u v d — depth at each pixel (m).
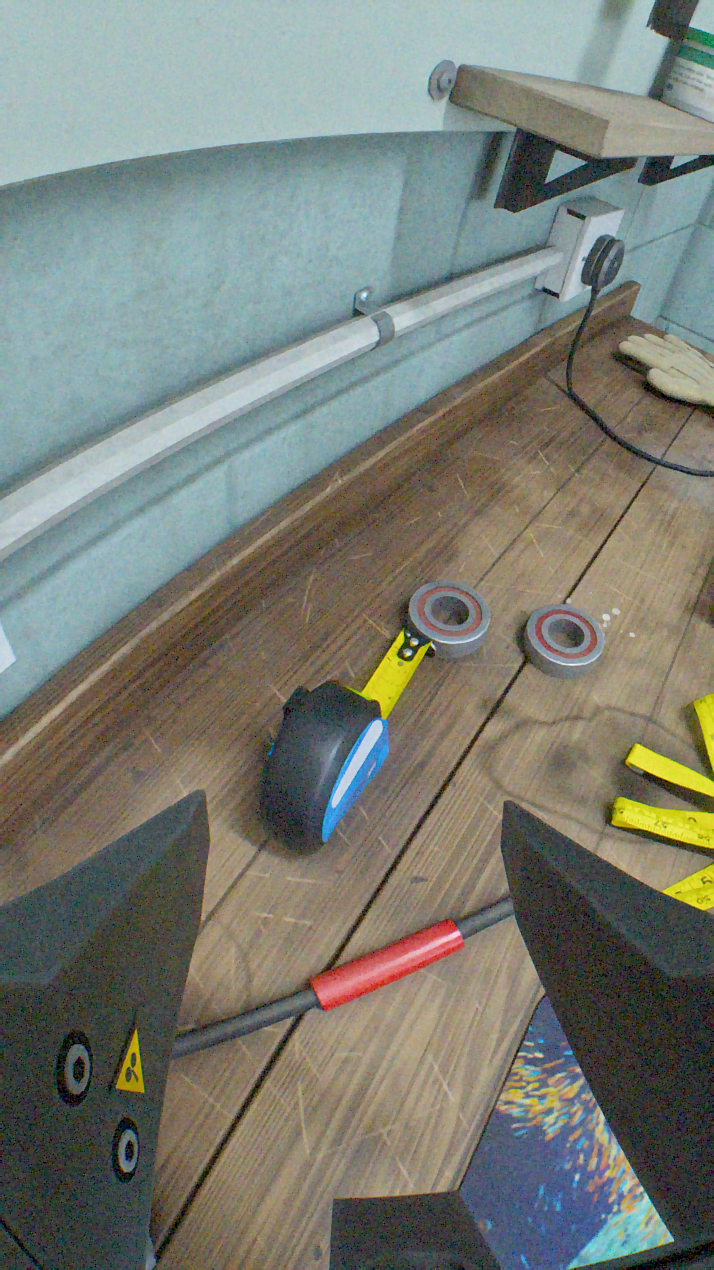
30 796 0.187
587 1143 0.196
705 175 1.056
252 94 0.190
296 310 0.306
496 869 0.292
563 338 0.713
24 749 0.182
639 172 0.734
